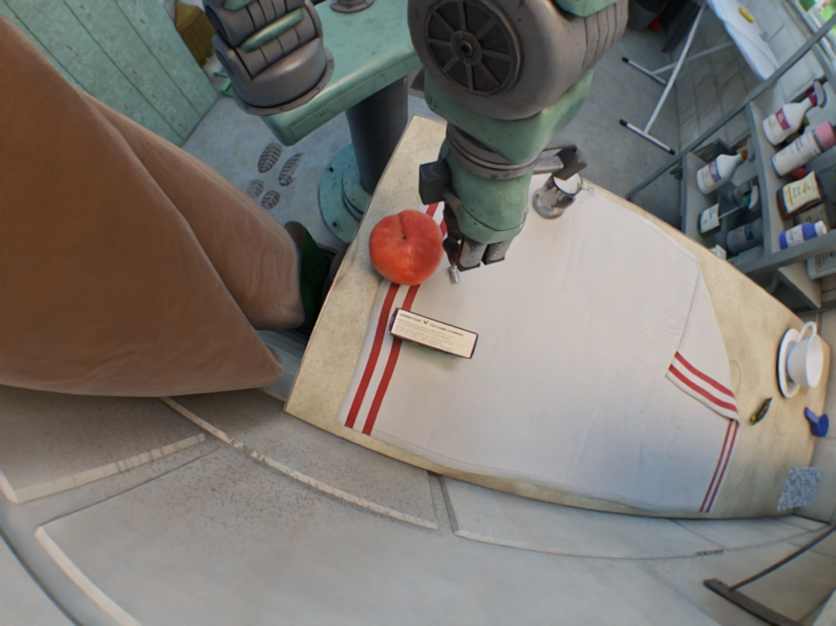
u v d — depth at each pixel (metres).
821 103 0.342
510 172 0.183
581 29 0.087
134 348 0.136
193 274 0.166
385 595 0.129
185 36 1.093
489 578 0.169
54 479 0.076
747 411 0.389
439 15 0.099
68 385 0.106
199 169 0.203
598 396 0.394
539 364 0.401
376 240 0.355
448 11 0.097
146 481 0.133
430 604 0.130
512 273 0.423
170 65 1.055
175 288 0.153
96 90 0.774
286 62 0.415
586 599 0.148
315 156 1.406
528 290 0.419
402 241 0.350
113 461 0.123
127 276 0.119
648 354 0.406
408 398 0.389
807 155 0.420
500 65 0.103
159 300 0.143
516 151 0.147
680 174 1.124
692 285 0.428
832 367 0.394
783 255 0.459
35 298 0.074
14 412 0.085
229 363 0.228
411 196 0.440
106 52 0.717
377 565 0.156
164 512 0.115
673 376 0.399
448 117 0.160
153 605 0.058
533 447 0.379
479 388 0.394
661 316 0.418
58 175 0.072
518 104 0.114
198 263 0.171
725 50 1.042
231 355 0.225
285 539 0.149
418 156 0.452
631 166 1.460
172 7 0.955
